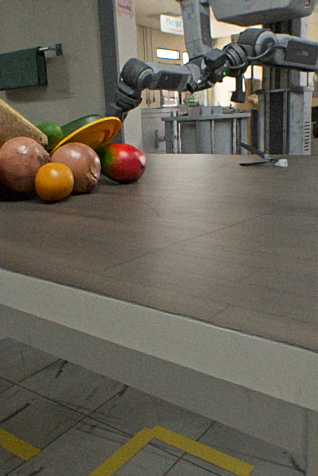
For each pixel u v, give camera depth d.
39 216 0.528
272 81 1.525
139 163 0.741
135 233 0.427
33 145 0.623
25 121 0.650
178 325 0.250
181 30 8.690
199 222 0.457
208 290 0.279
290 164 0.909
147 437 1.296
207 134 2.997
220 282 0.292
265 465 1.174
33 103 3.727
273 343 0.216
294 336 0.217
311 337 0.215
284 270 0.307
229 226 0.435
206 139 2.998
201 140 2.997
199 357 0.246
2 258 0.369
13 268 0.342
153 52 11.076
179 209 0.526
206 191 0.640
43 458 1.238
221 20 1.386
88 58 3.297
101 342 0.309
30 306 0.332
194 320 0.243
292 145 1.526
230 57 0.965
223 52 0.950
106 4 2.947
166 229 0.436
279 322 0.232
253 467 1.167
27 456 1.248
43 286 0.317
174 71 1.303
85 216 0.515
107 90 3.095
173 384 0.276
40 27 3.499
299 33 1.455
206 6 1.462
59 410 1.441
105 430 1.337
